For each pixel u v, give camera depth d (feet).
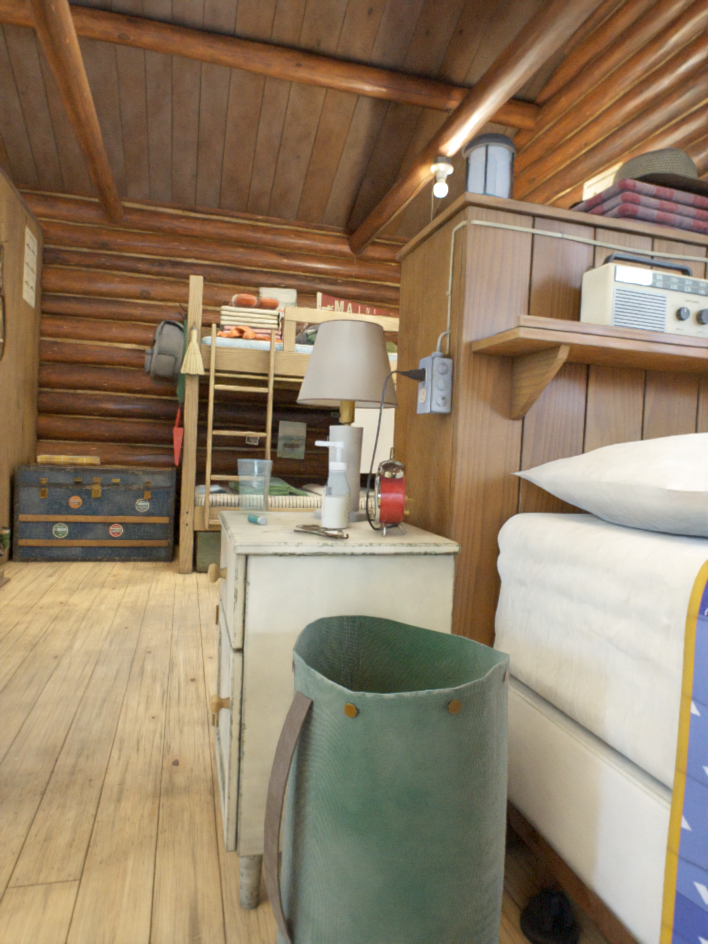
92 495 12.162
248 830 3.207
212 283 14.798
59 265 13.859
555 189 11.786
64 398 13.918
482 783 2.362
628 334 3.330
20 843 3.690
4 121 12.070
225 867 3.587
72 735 5.091
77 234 13.818
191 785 4.442
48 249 13.732
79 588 10.061
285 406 15.452
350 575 3.292
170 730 5.280
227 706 3.219
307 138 12.993
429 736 2.291
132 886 3.386
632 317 3.516
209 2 10.327
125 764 4.681
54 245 13.814
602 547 2.700
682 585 2.224
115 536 12.326
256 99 12.072
